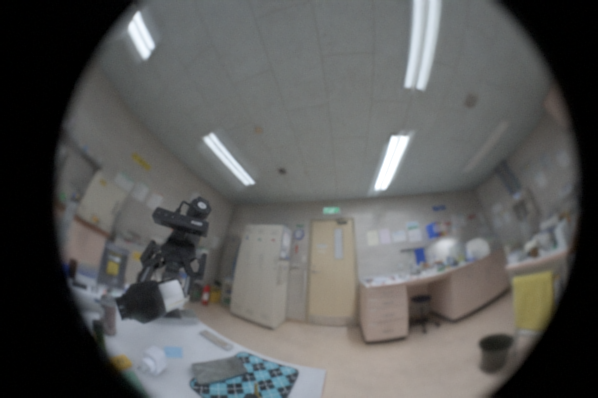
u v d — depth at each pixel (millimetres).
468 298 766
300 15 421
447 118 955
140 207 908
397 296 1141
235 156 1707
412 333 898
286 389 107
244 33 480
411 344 700
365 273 1909
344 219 2515
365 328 1078
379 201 2584
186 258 164
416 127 1172
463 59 382
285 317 1673
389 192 2470
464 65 421
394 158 1647
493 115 626
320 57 717
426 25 298
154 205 1154
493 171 1419
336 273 1996
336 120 1249
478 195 1963
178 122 1039
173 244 167
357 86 913
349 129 1336
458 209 2018
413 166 1747
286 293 1904
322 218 2625
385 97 960
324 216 2641
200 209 238
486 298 613
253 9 328
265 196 2792
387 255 1987
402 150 1467
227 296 1834
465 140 1107
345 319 1532
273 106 1106
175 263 144
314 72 830
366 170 1933
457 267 1045
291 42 604
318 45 631
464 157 1364
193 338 176
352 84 903
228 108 1057
